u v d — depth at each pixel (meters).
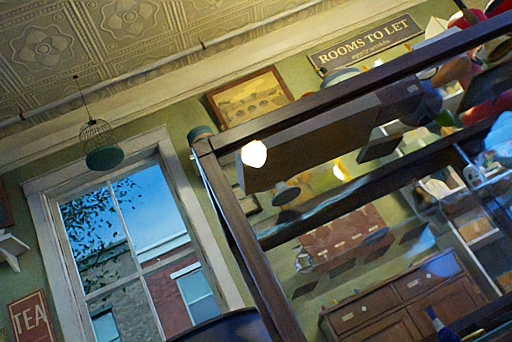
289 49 4.153
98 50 3.473
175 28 3.618
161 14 3.457
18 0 2.912
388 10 4.309
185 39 3.750
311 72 4.042
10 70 3.287
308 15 4.139
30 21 3.058
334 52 4.086
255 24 3.785
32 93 3.528
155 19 3.470
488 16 1.741
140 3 3.306
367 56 4.054
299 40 4.173
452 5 4.294
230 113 3.858
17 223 3.559
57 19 3.129
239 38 4.000
